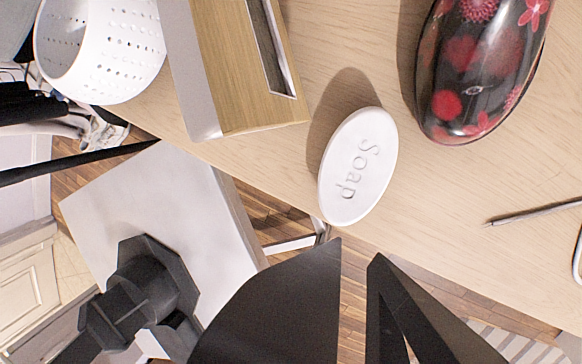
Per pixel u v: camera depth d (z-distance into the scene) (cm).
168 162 39.2
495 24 11.8
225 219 39.8
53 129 79.5
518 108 17.5
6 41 29.8
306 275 5.8
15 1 26.3
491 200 19.9
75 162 42.4
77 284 166.7
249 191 112.4
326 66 19.8
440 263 22.3
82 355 25.4
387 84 19.3
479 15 12.0
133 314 37.7
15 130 62.5
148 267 42.1
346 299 118.3
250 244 42.7
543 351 106.3
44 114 51.0
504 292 21.8
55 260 166.6
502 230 20.3
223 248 41.4
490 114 14.6
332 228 109.8
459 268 22.0
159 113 23.5
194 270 44.1
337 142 18.6
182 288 44.9
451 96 14.8
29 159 120.6
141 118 24.1
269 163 22.8
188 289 44.7
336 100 20.3
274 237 116.1
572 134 16.7
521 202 19.3
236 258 41.4
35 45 13.7
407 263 107.8
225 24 8.1
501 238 20.5
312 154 21.9
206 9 7.5
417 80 17.0
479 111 14.6
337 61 19.5
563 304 20.7
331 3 18.2
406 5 17.2
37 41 13.9
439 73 14.9
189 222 41.4
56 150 132.7
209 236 41.3
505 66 13.2
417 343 5.7
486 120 14.8
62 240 155.5
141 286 38.2
